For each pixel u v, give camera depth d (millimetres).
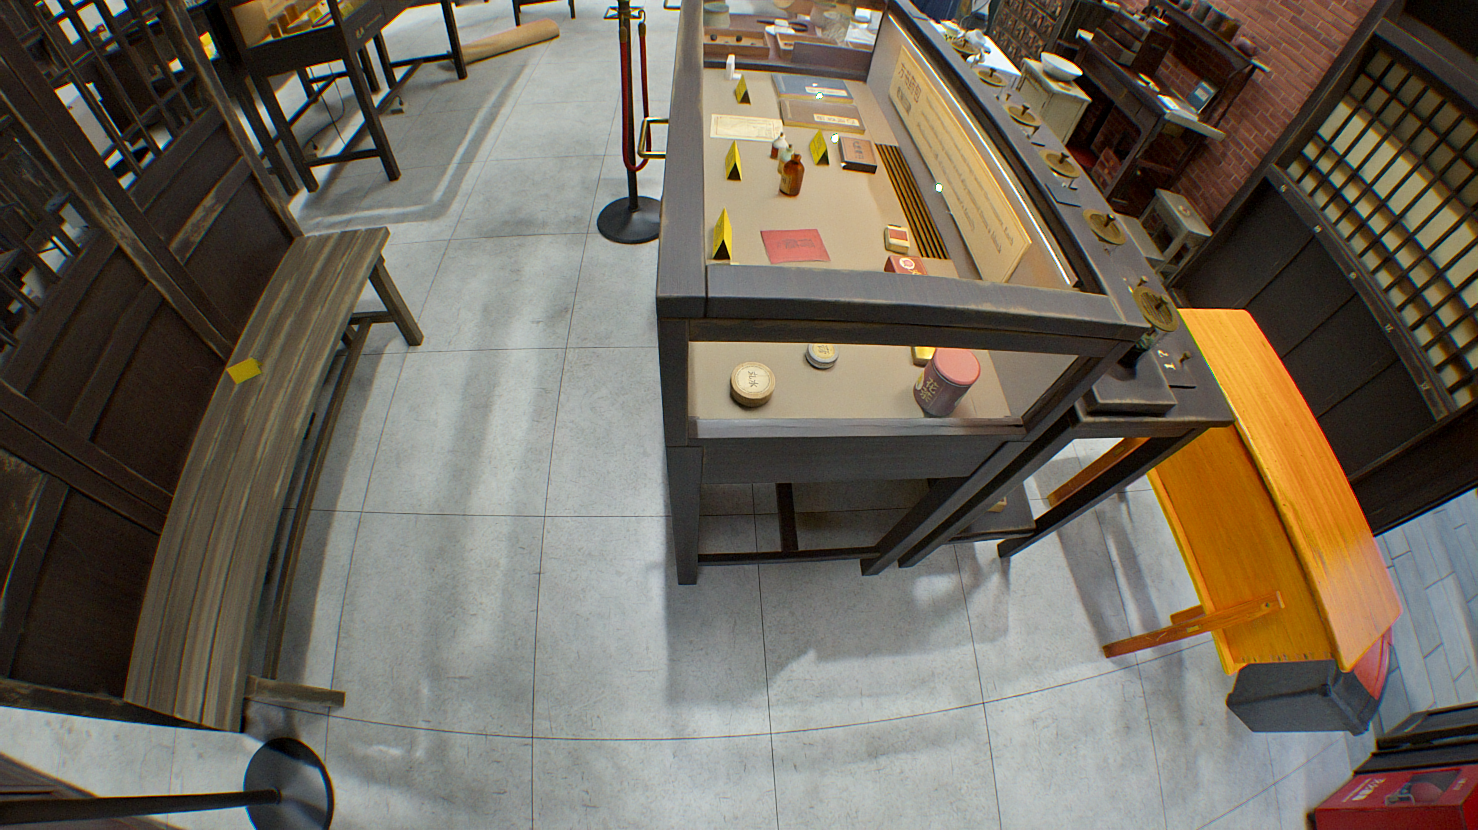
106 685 596
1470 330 861
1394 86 951
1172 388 780
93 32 1691
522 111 2507
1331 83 1151
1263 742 1216
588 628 1293
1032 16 2532
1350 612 696
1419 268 1025
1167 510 1170
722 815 1095
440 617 1249
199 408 978
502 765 1088
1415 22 781
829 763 1182
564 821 1043
